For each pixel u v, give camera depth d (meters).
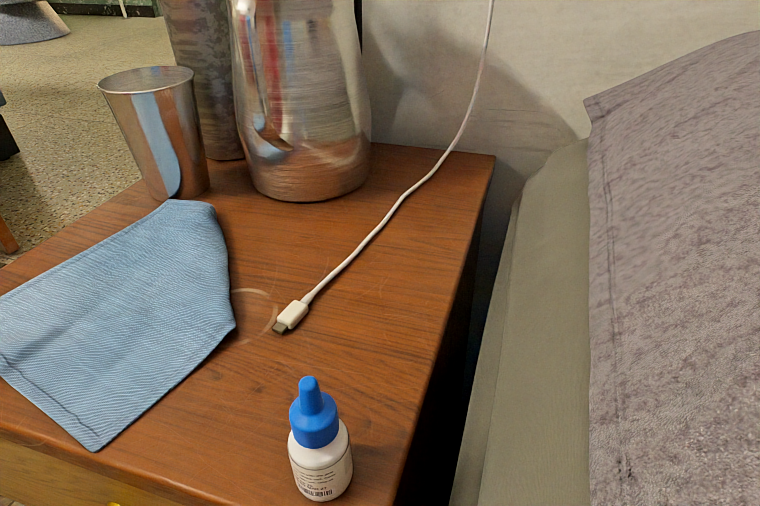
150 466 0.225
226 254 0.350
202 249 0.350
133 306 0.310
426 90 0.500
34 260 0.363
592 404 0.170
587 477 0.168
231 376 0.267
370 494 0.211
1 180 1.703
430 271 0.339
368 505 0.207
